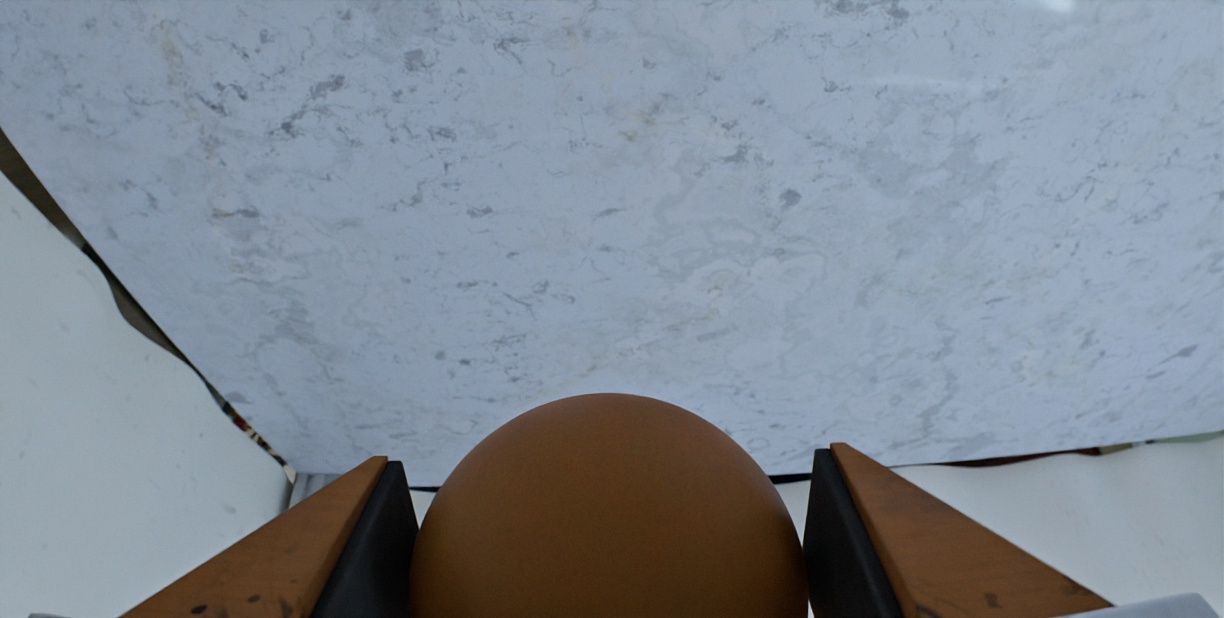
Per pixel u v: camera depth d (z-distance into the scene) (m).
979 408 0.695
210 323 0.555
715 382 0.639
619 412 0.077
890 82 0.378
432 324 0.561
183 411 0.595
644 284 0.524
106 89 0.359
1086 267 0.509
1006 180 0.437
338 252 0.488
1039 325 0.574
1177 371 0.649
